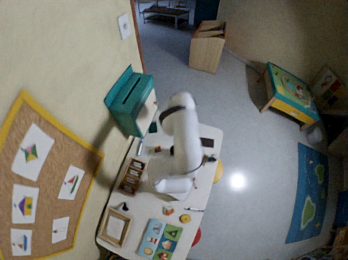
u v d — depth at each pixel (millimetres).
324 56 893
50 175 294
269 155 1419
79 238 453
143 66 749
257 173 1328
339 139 1128
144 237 642
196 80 1941
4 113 119
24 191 178
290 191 1181
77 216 441
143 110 673
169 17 2974
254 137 1532
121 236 640
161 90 1843
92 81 417
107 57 442
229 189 1266
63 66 269
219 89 1870
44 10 110
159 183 493
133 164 854
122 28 432
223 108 1718
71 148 387
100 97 495
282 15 989
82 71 352
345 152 1092
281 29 1191
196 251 968
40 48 168
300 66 1397
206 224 1108
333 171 1173
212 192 1260
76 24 235
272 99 1393
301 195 1122
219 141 948
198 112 1684
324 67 1013
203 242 1015
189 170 369
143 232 669
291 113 1402
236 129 1581
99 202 664
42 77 213
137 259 569
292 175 1275
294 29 1013
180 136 376
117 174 850
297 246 749
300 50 1193
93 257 585
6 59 81
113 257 692
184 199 774
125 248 604
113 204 743
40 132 243
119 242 617
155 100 807
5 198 97
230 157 1425
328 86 1140
